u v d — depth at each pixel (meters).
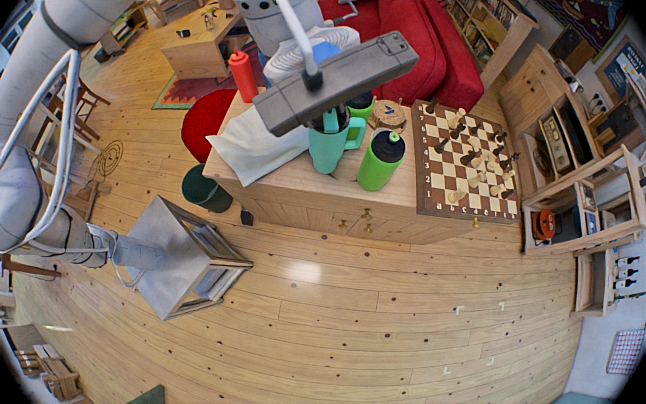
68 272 0.965
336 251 1.166
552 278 1.074
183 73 1.523
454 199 0.464
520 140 1.363
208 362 0.913
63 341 0.701
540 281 1.075
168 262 0.610
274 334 1.004
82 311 0.878
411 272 1.131
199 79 1.587
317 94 0.139
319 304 1.069
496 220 0.489
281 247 1.165
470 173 0.506
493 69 1.393
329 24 0.198
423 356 0.958
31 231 0.066
